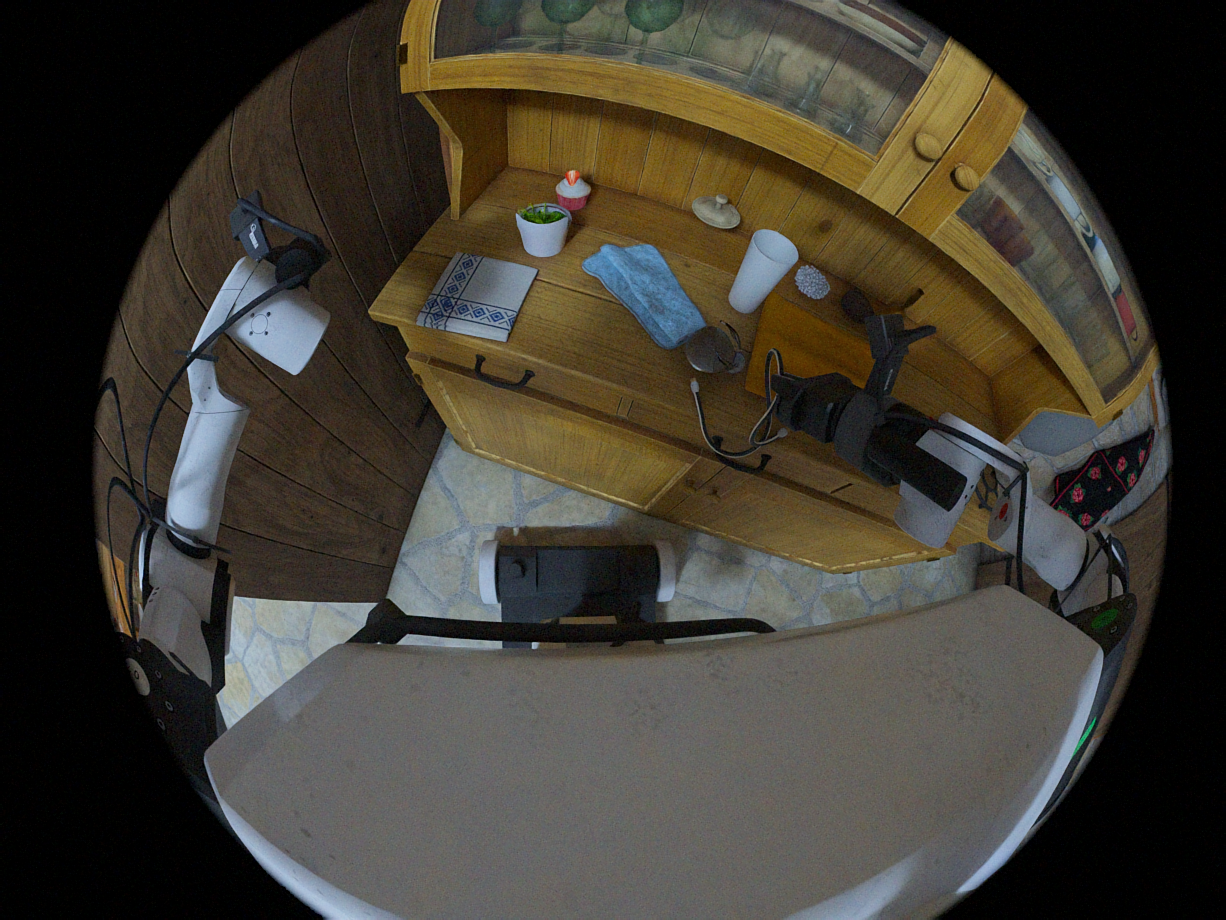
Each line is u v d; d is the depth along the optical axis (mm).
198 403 188
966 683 56
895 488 664
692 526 1345
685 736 53
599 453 970
